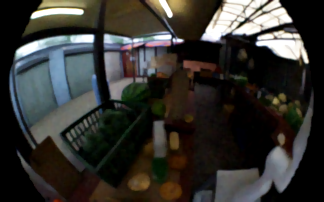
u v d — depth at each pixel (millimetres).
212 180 433
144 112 430
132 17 1475
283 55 1438
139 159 371
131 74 6920
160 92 851
